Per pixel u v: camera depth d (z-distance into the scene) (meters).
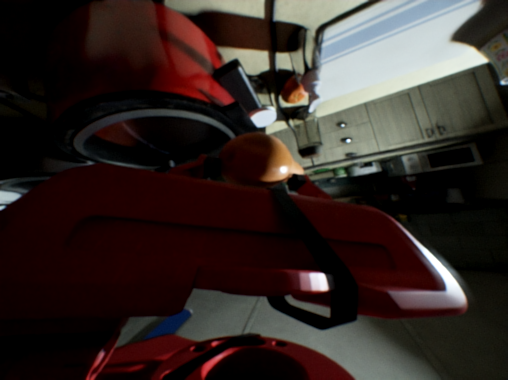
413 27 0.229
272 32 0.209
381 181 1.823
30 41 0.186
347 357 0.904
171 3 0.169
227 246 0.057
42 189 0.053
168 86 0.139
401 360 0.853
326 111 0.449
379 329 1.050
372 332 1.035
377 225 0.088
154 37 0.141
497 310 1.072
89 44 0.137
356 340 0.996
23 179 0.323
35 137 0.322
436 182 1.638
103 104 0.137
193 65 0.155
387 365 0.838
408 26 0.226
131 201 0.058
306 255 0.063
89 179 0.061
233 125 0.204
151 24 0.142
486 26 0.243
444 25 0.232
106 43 0.135
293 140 1.715
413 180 1.445
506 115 1.103
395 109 1.329
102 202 0.055
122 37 0.135
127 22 0.137
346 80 0.324
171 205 0.062
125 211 0.055
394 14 0.207
